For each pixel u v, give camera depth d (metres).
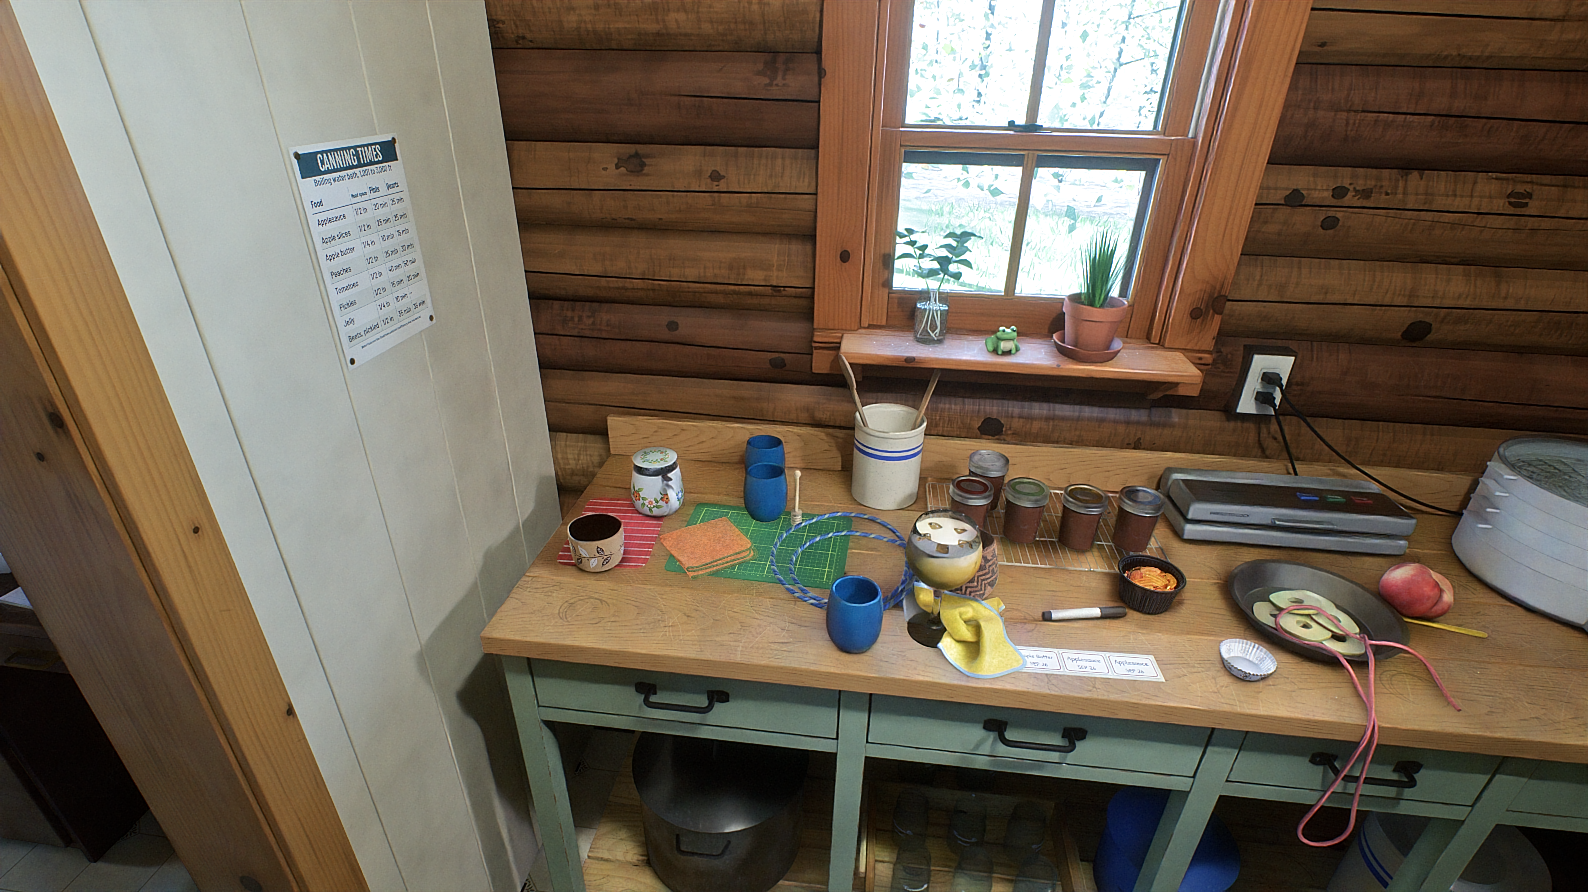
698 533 1.324
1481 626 1.150
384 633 1.117
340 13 0.935
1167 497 1.414
